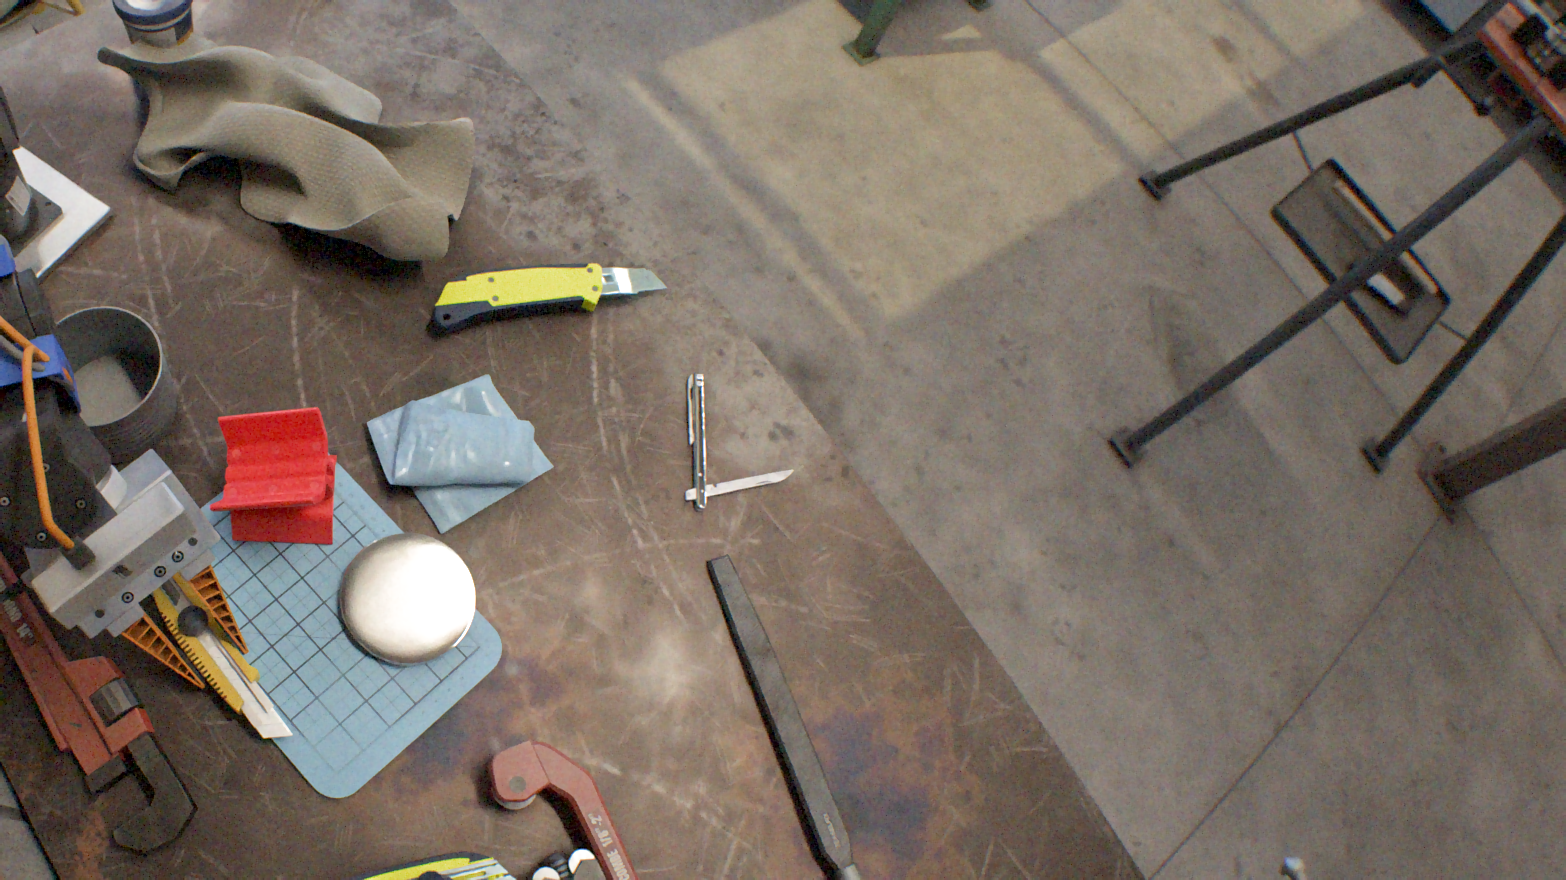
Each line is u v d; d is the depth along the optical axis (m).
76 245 0.854
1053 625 1.640
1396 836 1.480
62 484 0.533
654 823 0.691
